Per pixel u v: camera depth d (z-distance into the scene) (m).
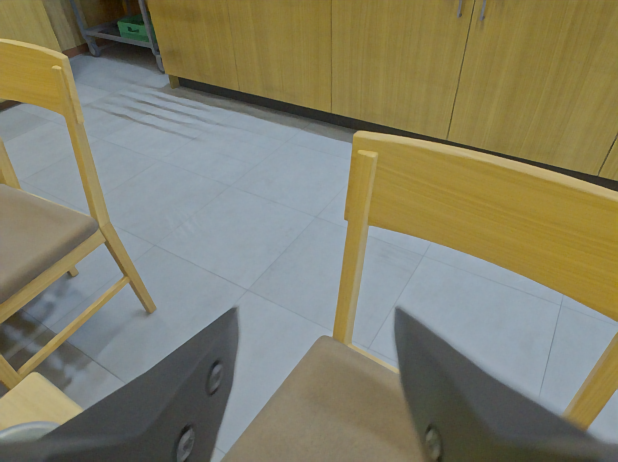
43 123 2.473
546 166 1.840
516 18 1.521
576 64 1.504
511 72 1.631
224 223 1.722
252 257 1.567
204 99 2.632
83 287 1.490
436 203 0.592
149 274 1.524
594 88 1.516
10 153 2.224
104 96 2.730
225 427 1.100
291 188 1.885
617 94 1.490
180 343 1.299
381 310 1.361
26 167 2.112
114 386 1.201
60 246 1.003
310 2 1.904
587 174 1.769
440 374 0.088
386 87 1.944
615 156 1.605
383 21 1.779
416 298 1.392
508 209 0.542
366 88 2.001
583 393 0.554
